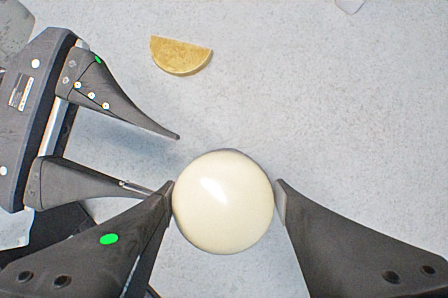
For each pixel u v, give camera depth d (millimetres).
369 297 51
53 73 149
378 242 70
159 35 510
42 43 143
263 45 500
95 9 517
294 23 496
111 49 515
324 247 73
